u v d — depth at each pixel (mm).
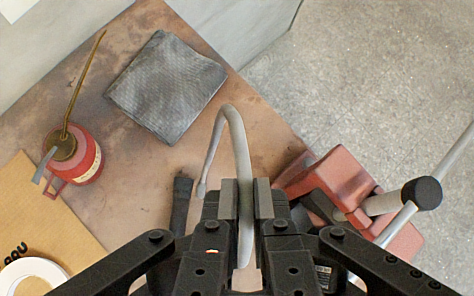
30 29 478
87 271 115
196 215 575
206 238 128
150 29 610
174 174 581
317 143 1504
